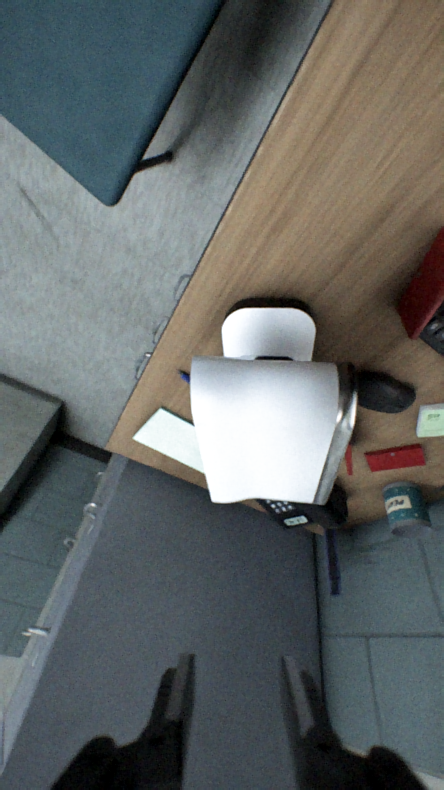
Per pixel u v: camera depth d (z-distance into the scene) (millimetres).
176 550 802
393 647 696
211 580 803
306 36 728
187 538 833
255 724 680
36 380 1831
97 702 580
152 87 480
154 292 1284
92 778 92
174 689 126
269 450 322
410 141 294
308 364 294
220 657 718
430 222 338
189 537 838
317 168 319
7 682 1457
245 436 307
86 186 598
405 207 332
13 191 1080
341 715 730
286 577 913
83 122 524
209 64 785
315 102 285
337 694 760
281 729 698
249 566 876
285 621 839
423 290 355
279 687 743
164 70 464
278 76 782
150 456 805
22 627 1582
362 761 101
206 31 441
